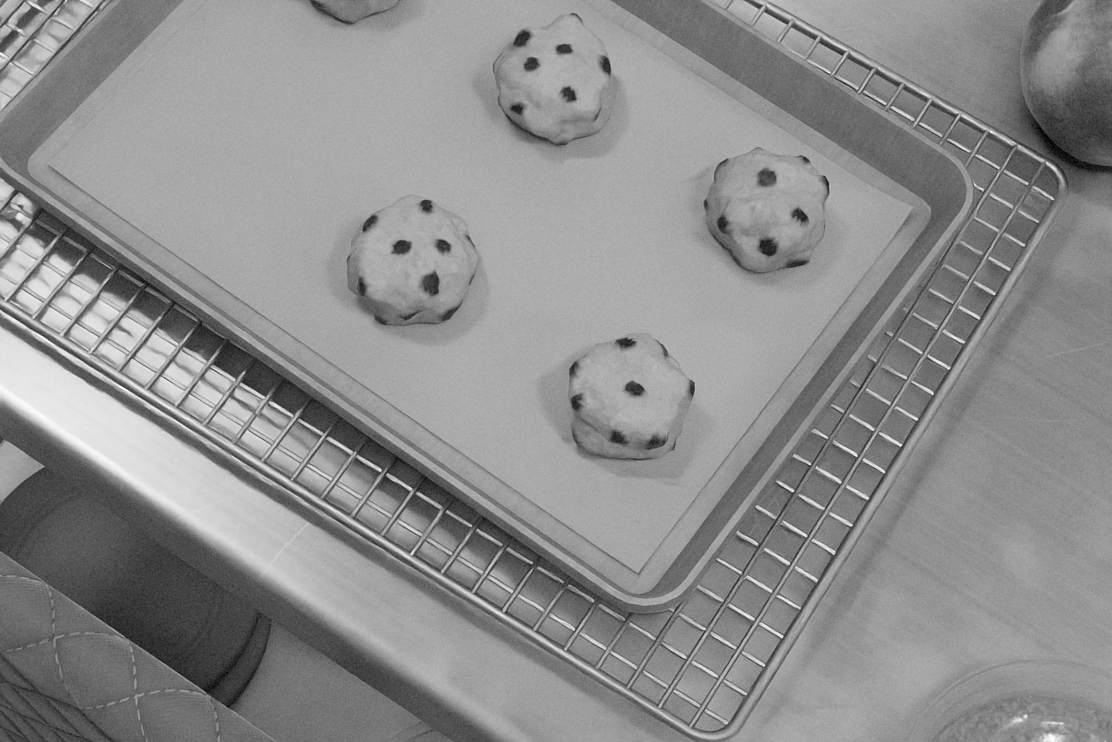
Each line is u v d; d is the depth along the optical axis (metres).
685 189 0.991
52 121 0.978
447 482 0.903
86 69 0.983
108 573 1.587
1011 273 0.991
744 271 0.976
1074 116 0.992
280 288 0.956
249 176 0.977
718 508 0.927
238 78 0.998
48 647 0.999
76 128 0.982
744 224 0.955
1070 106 0.991
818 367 0.959
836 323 0.970
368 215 0.974
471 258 0.945
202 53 1.001
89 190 0.969
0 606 1.003
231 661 1.569
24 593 1.006
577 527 0.921
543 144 0.995
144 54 0.999
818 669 0.930
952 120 1.046
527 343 0.954
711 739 0.893
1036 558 0.958
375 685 0.942
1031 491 0.971
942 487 0.968
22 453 1.650
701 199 0.989
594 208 0.983
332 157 0.984
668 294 0.969
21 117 0.963
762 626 0.916
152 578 1.588
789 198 0.956
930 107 1.048
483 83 1.006
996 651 0.939
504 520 0.897
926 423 0.957
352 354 0.946
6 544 1.590
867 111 0.991
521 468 0.930
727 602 0.917
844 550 0.930
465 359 0.949
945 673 0.933
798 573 0.947
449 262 0.933
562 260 0.971
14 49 1.024
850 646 0.935
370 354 0.947
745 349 0.960
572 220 0.980
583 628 0.930
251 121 0.989
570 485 0.929
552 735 0.910
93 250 0.963
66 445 0.948
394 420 0.935
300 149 0.985
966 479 0.971
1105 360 1.000
